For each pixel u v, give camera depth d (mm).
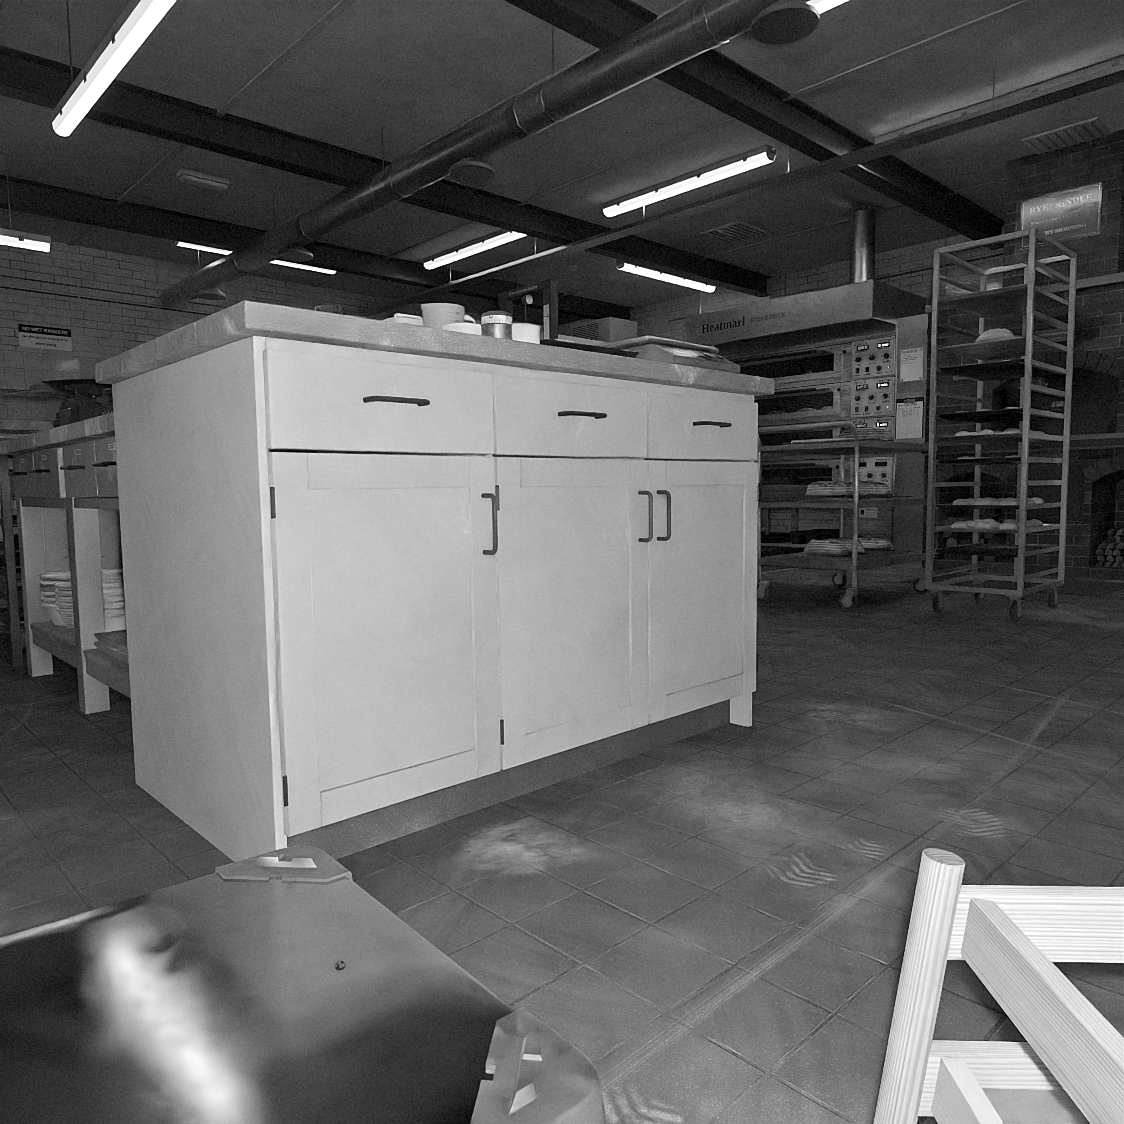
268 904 645
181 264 8342
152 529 1707
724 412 2118
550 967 1160
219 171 5979
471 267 8642
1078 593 4926
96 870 1479
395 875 1444
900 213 7105
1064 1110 690
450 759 1575
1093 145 5591
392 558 1471
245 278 8791
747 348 7625
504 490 1631
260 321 1254
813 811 1703
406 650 1502
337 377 1373
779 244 7968
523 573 1686
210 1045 481
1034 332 5904
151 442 1674
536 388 1675
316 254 7738
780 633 3770
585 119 5217
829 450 4689
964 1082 685
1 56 4321
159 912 635
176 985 540
